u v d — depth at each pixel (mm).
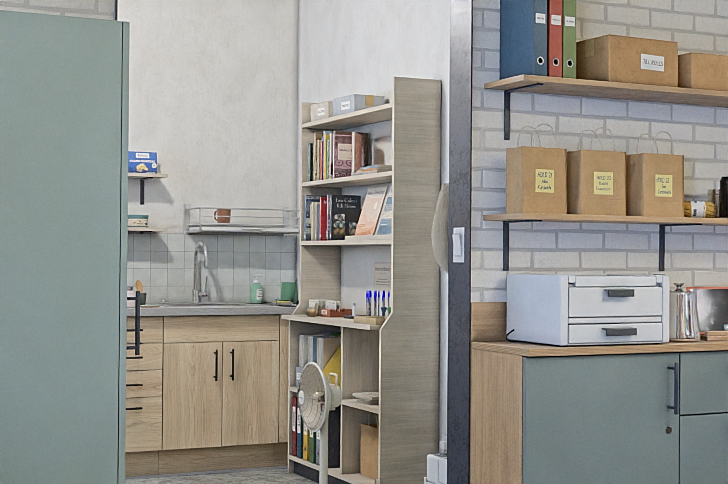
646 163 4227
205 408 6629
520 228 4209
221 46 7275
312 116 6718
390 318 5760
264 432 6775
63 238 3122
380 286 6417
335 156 6423
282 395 6823
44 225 3101
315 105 6681
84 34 3149
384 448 5741
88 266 3149
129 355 6451
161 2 7119
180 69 7165
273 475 6654
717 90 4303
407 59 6210
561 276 3863
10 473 3060
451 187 4219
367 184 6539
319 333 6805
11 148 3068
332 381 6443
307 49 7360
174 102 7148
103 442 3162
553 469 3847
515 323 4089
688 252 4527
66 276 3124
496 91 4174
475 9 4140
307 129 6784
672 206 4279
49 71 3110
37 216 3094
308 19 7352
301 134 6773
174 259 7130
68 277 3126
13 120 3070
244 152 7332
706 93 4254
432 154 5865
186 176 7176
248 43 7349
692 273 4534
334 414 6325
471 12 4115
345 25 6881
